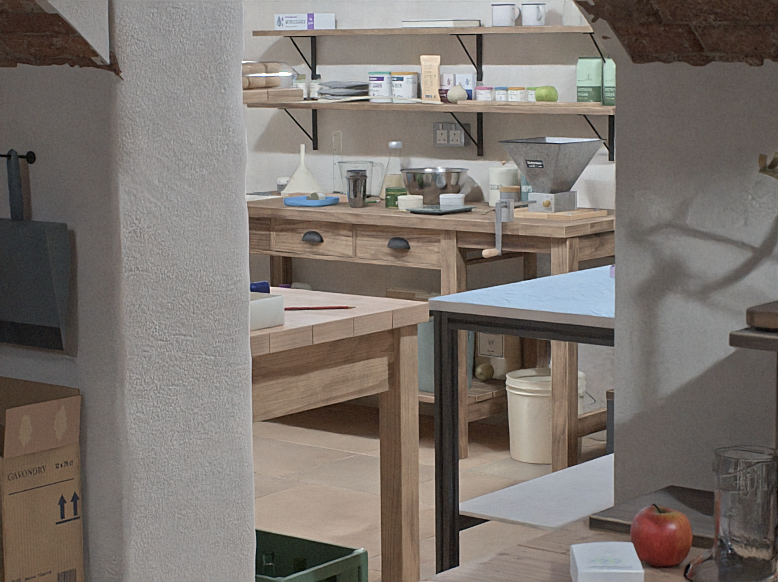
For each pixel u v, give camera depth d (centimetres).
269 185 781.9
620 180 258.4
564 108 657.1
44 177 333.2
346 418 738.3
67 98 327.4
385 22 734.0
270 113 777.1
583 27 653.2
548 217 642.2
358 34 716.6
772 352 246.6
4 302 334.9
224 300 345.5
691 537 217.8
